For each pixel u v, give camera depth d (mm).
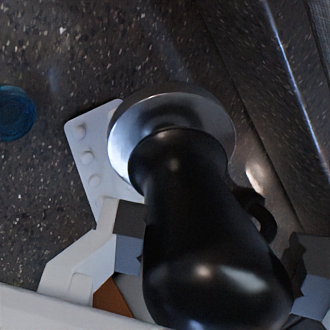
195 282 110
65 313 93
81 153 246
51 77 218
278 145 262
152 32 223
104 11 209
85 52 217
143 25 219
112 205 132
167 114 179
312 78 191
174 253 117
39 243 272
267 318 108
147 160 167
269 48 185
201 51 238
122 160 195
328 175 232
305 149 230
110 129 189
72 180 255
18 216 256
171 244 120
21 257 273
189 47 234
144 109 180
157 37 225
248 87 237
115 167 198
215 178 146
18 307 95
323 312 112
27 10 197
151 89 181
